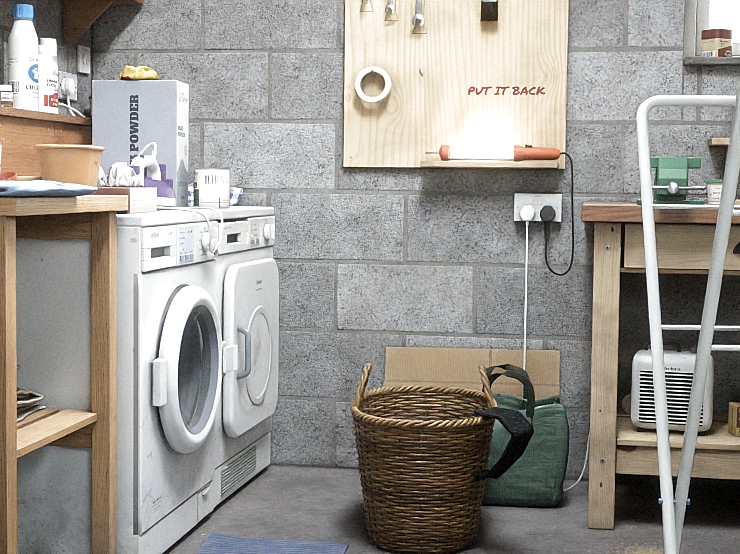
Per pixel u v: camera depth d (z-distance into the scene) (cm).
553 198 403.4
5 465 242.8
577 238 406.4
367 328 419.4
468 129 407.9
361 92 408.1
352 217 418.0
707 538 345.7
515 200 405.4
